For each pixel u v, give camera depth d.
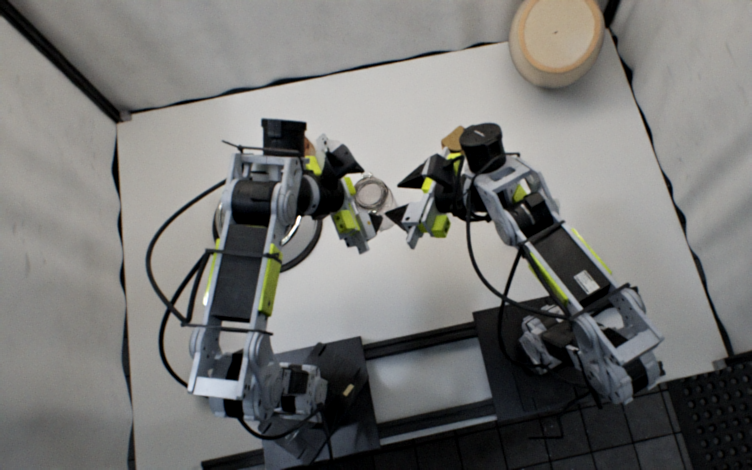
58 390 0.886
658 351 1.092
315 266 1.156
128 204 1.205
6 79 0.937
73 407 0.909
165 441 1.063
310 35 1.162
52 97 1.049
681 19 1.015
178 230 1.186
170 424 1.071
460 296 1.132
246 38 1.139
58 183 1.011
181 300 1.141
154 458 1.054
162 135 1.252
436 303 1.129
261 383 0.629
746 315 1.019
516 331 1.062
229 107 1.269
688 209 1.150
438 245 1.164
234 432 1.065
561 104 1.253
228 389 0.591
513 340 1.057
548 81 1.130
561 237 0.699
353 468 1.902
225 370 0.647
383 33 1.206
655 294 1.124
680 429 1.915
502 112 1.250
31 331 0.868
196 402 1.082
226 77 1.242
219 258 0.628
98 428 0.969
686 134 1.078
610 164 1.208
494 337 1.070
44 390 0.854
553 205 0.722
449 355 1.098
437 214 0.839
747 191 0.927
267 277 0.621
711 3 0.930
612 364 0.659
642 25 1.169
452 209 0.811
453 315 1.121
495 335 1.071
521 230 0.713
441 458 1.905
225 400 0.641
